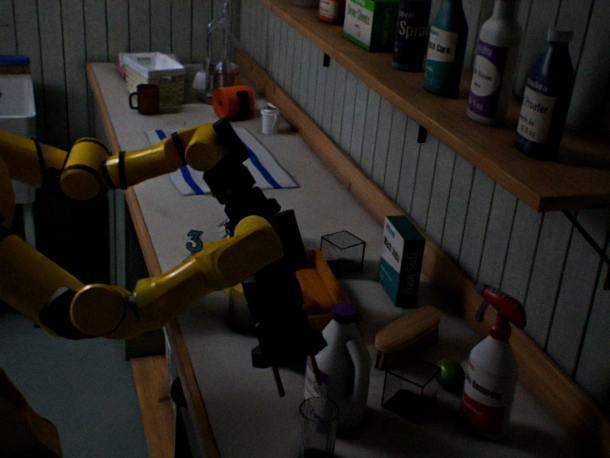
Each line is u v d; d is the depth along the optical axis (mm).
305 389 1479
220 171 1689
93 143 1747
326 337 1420
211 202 2329
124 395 2954
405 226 1875
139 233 2143
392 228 1879
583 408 1470
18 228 3783
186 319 1759
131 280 2847
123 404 2909
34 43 3476
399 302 1875
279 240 1267
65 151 1736
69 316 1246
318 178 2565
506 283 1710
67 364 3098
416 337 1671
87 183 1680
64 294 1250
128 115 2969
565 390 1515
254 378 1587
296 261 1315
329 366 1402
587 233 1329
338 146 2583
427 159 2018
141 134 2798
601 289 1431
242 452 1398
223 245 1255
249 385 1565
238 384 1566
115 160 1714
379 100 2276
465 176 1845
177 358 1647
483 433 1478
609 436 1411
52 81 3560
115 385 3003
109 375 3054
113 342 3247
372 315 1834
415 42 1718
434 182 1989
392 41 1890
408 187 2129
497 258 1738
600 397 1454
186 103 3161
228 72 3164
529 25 1587
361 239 2187
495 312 1724
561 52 1241
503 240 1712
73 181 1676
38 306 1259
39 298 1259
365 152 2392
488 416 1461
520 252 1655
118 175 1708
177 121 2956
